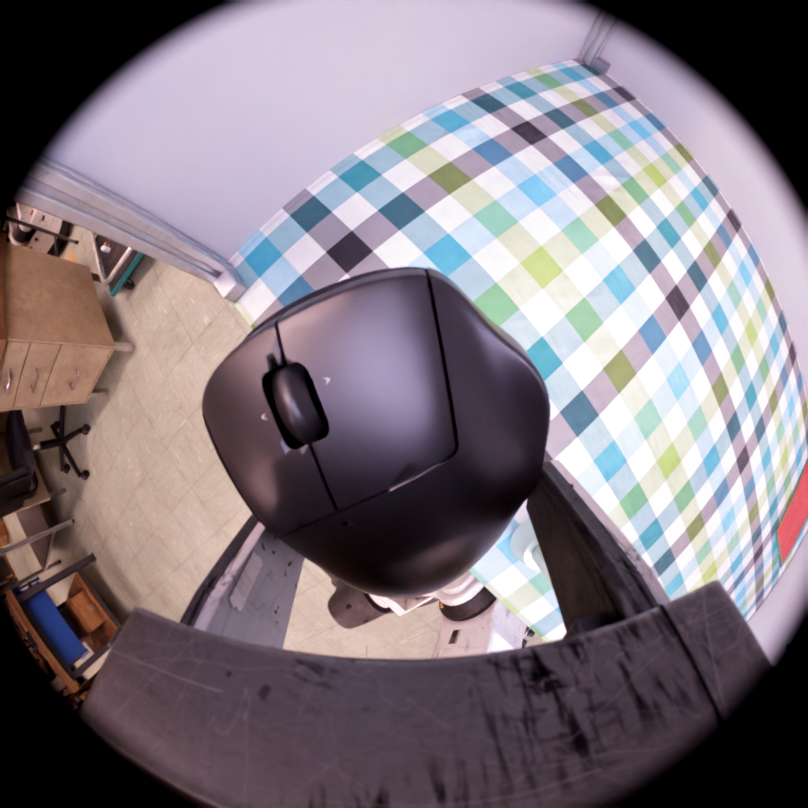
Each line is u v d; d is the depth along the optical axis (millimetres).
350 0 90
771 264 257
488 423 63
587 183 295
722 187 260
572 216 303
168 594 1205
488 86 283
